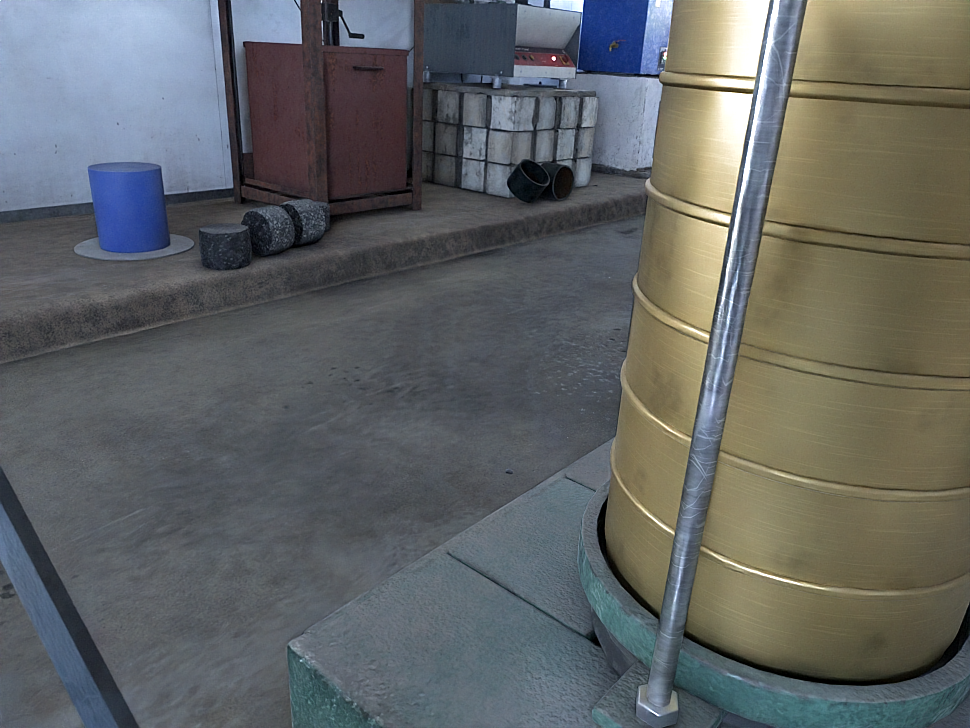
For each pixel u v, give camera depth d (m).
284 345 1.922
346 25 3.175
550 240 3.185
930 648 0.363
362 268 2.520
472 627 0.470
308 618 1.009
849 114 0.269
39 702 0.861
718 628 0.368
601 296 2.460
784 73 0.243
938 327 0.286
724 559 0.352
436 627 0.468
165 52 2.809
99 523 1.182
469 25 3.394
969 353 0.291
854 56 0.263
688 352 0.343
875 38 0.258
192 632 0.974
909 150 0.265
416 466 1.393
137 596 1.032
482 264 2.764
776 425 0.320
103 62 2.657
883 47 0.258
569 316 2.252
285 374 1.753
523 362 1.894
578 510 0.598
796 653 0.354
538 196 3.408
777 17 0.238
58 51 2.541
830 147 0.276
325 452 1.424
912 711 0.350
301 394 1.657
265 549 1.142
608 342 2.059
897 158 0.267
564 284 2.571
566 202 3.470
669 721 0.354
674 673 0.348
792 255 0.295
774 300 0.305
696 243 0.328
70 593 1.031
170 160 2.944
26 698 0.865
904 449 0.307
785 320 0.304
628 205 3.758
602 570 0.423
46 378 1.669
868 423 0.305
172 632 0.973
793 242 0.294
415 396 1.676
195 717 0.852
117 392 1.621
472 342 2.008
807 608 0.344
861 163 0.273
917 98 0.257
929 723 0.360
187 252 2.328
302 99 2.716
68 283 1.979
